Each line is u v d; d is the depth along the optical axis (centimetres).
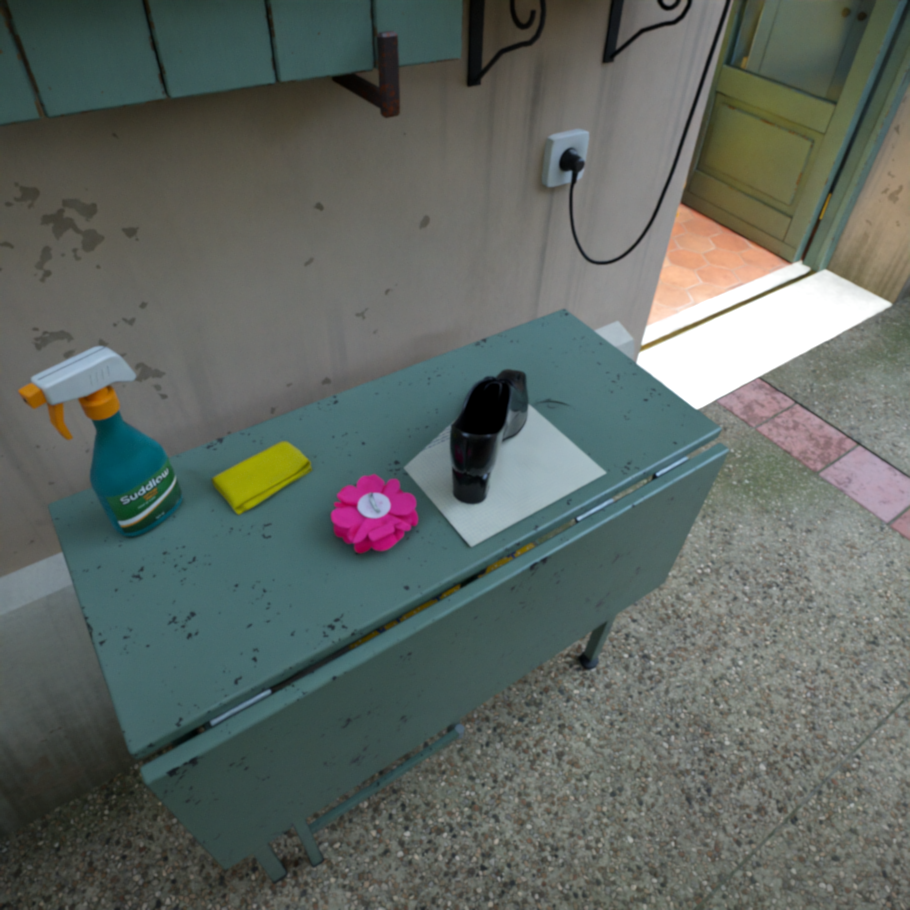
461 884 112.7
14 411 83.0
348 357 109.9
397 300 108.5
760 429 197.8
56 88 58.3
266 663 64.3
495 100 96.0
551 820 120.4
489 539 76.1
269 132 80.4
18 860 112.6
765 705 137.0
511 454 85.4
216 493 78.7
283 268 93.0
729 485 181.1
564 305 134.6
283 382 105.3
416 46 72.5
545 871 114.5
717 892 112.8
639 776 126.3
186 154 76.5
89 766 118.3
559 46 96.5
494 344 102.0
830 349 228.2
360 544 72.5
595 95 106.0
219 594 69.3
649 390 96.2
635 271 141.5
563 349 102.0
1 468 86.6
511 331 104.6
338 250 96.3
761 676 141.6
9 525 92.3
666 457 86.8
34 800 114.8
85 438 91.1
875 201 241.5
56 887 110.0
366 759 85.6
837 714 135.9
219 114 75.9
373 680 71.5
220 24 61.8
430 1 70.2
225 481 78.3
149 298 84.4
